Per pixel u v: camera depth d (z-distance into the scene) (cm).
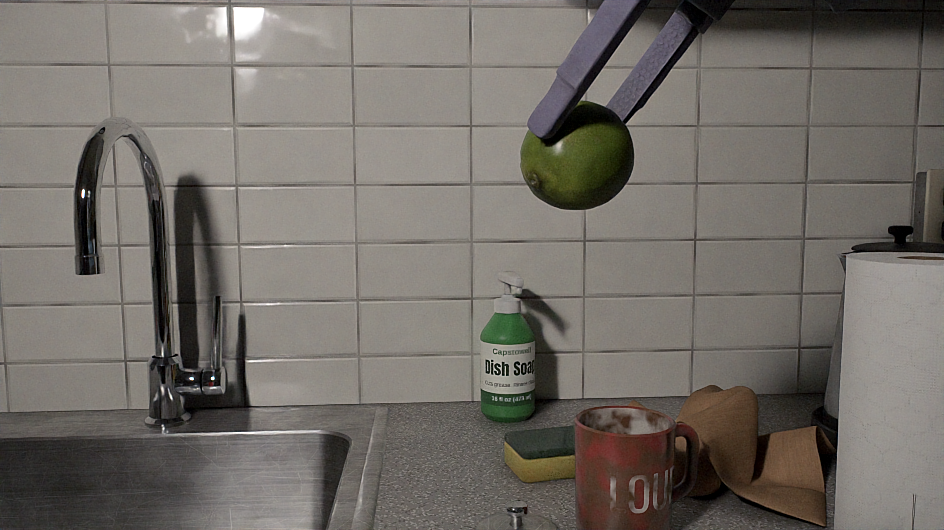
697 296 101.1
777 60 98.5
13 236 94.5
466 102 96.4
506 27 95.7
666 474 58.9
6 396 96.5
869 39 99.0
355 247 97.4
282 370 98.5
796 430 75.4
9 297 95.3
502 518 63.1
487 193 97.8
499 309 91.6
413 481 73.2
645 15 96.7
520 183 98.0
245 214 96.1
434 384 100.1
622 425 65.2
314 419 92.5
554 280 99.6
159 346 89.8
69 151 93.8
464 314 99.3
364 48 94.9
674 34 48.7
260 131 95.1
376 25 94.7
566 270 99.6
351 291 98.0
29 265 95.0
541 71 96.6
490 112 96.7
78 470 86.6
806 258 101.6
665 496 59.1
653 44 49.6
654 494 58.4
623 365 101.5
